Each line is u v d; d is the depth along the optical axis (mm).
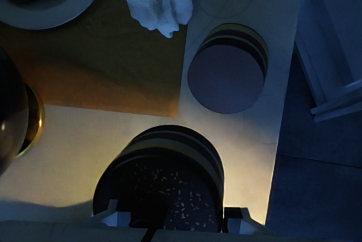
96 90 588
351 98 859
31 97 581
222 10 575
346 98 891
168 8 553
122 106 583
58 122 592
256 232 249
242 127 565
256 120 564
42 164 592
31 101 581
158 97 578
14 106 431
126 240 218
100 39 591
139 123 580
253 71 473
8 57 454
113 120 584
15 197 595
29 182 593
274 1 568
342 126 1278
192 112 573
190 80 497
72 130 590
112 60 588
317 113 1229
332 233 1268
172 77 578
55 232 219
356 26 1042
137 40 585
